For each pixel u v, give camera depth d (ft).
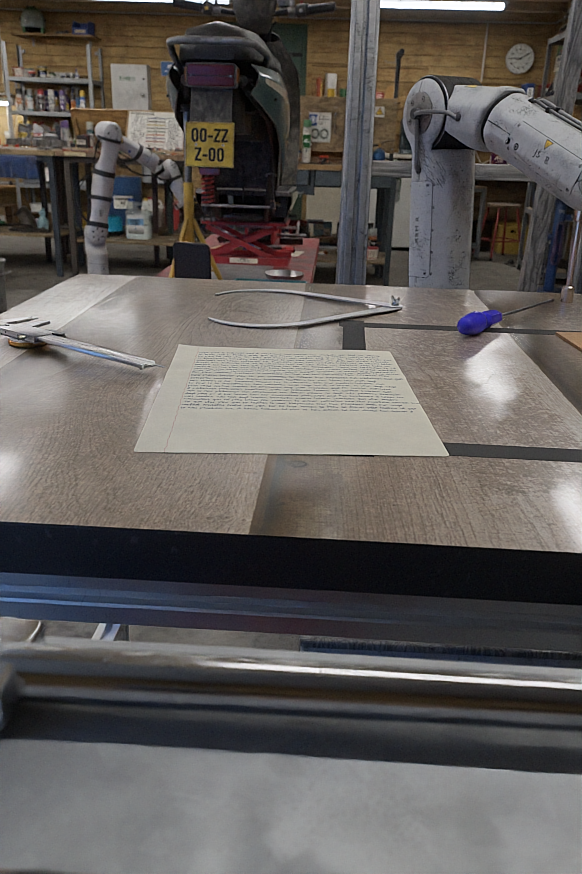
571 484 1.590
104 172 10.682
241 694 0.736
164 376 2.215
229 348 2.521
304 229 19.146
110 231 18.720
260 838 0.639
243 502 1.464
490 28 24.086
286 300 3.316
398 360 2.456
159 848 0.628
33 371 2.221
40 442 1.716
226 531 1.355
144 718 0.766
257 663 0.751
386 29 24.258
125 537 1.363
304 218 26.513
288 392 2.104
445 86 3.547
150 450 1.687
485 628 1.429
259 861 0.619
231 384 2.157
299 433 1.813
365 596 1.418
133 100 24.989
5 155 17.409
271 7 10.357
